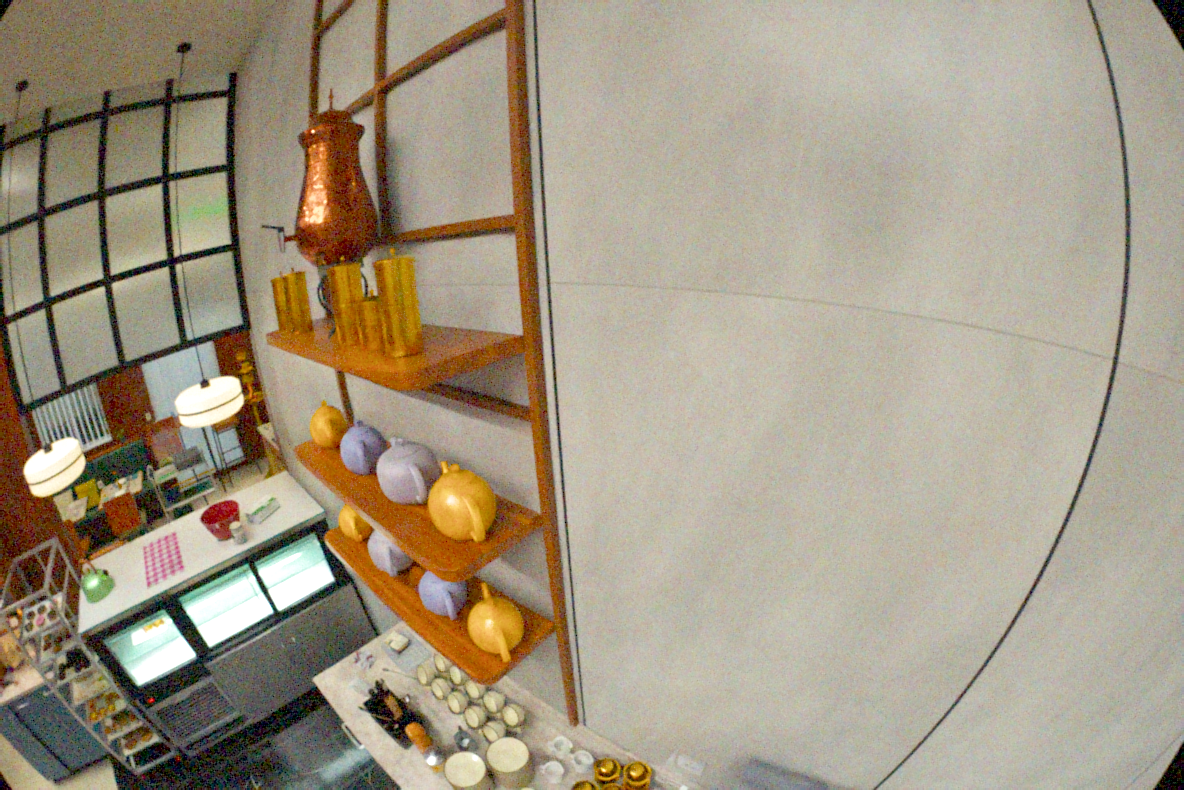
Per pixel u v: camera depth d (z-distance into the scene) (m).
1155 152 0.141
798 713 0.762
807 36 0.422
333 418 1.327
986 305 0.404
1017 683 0.428
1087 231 0.273
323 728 2.106
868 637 0.624
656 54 0.557
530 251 0.808
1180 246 0.154
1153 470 0.244
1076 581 0.353
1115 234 0.241
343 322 0.870
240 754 1.710
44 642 0.887
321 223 0.862
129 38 0.869
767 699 0.805
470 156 0.849
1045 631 0.392
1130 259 0.232
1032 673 0.406
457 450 1.202
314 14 1.053
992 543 0.456
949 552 0.506
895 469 0.541
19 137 0.680
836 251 0.514
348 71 1.045
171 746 1.388
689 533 0.807
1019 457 0.412
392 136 0.990
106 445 3.699
